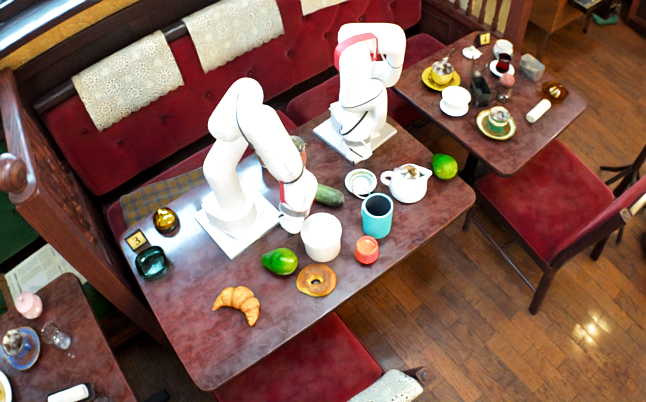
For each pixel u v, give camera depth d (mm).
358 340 1435
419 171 1400
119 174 1693
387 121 1591
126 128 1606
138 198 1712
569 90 1654
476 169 2169
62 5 1199
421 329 1788
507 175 1443
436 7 2135
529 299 1822
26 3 1217
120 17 1417
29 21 1173
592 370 1600
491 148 1498
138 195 1719
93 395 1063
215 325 1191
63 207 1209
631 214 1127
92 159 1580
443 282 1903
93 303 1474
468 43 1839
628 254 1894
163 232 1361
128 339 1725
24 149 994
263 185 1458
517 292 1846
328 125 1575
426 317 1817
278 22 1735
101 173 1639
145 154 1718
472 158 1961
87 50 1426
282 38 1797
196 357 1139
